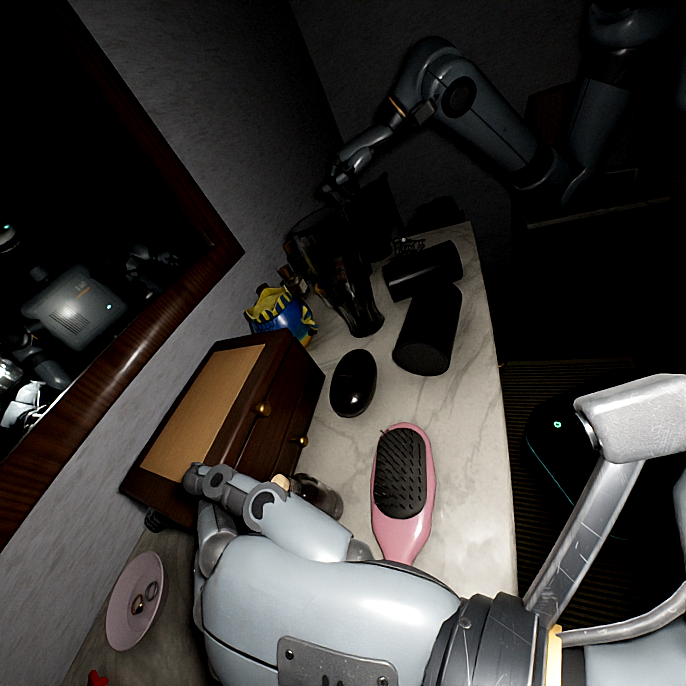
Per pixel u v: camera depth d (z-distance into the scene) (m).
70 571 0.285
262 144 0.679
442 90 0.266
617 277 0.937
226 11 0.563
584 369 0.974
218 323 0.534
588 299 1.171
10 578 0.235
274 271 0.702
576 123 0.326
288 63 0.813
